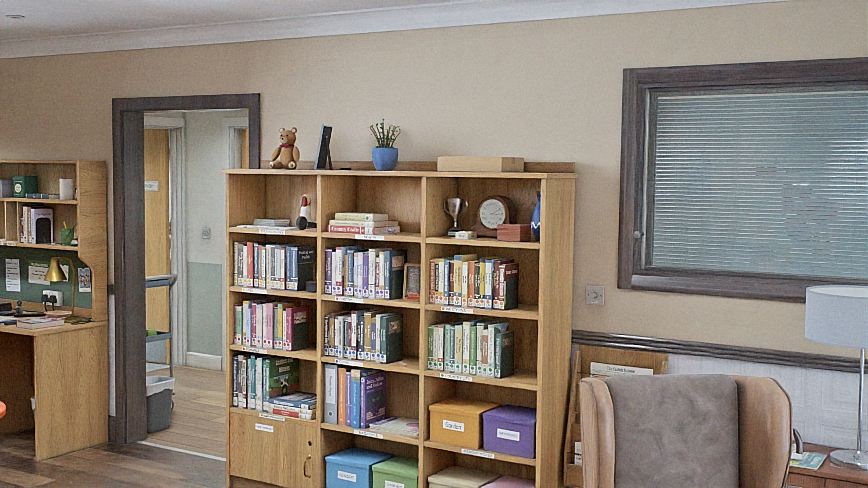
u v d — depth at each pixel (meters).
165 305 8.955
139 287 6.455
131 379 6.438
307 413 5.260
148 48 6.140
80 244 6.223
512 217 4.771
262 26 5.620
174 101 6.028
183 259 8.894
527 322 4.870
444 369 4.831
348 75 5.380
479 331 4.716
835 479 3.798
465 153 5.035
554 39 4.752
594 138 4.675
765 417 3.425
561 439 4.721
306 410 5.263
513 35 4.861
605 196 4.662
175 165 8.850
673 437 3.485
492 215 4.787
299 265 5.277
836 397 4.187
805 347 4.240
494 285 4.659
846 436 4.176
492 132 4.949
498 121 4.929
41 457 6.067
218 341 8.779
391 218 5.248
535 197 4.811
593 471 3.343
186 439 6.552
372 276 5.004
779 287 4.270
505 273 4.632
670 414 3.498
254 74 5.718
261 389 5.421
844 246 4.217
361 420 5.089
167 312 8.966
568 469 4.673
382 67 5.264
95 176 6.292
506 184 4.888
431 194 4.826
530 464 4.577
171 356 7.202
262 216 5.664
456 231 4.847
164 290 8.951
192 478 5.736
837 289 4.091
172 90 6.056
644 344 4.580
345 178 5.271
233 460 5.523
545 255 4.488
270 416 5.369
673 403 3.507
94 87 6.407
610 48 4.611
